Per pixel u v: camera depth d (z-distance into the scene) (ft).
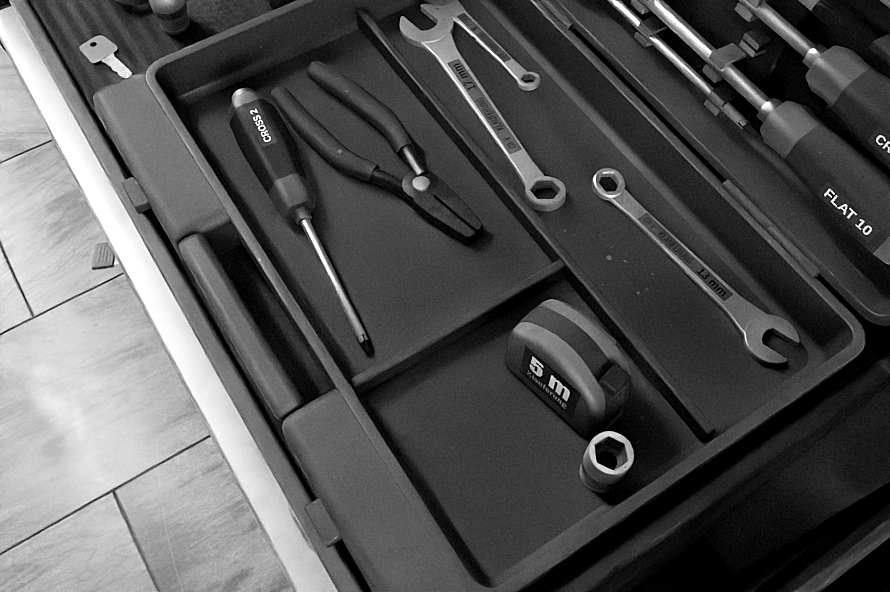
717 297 1.701
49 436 4.202
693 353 1.657
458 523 1.492
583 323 1.458
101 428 4.223
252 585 3.858
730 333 1.679
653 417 1.592
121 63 2.043
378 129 1.909
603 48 1.865
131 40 2.090
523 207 1.762
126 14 2.137
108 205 2.009
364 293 1.719
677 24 1.702
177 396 4.310
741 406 1.603
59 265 4.686
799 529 2.708
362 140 1.914
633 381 1.627
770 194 1.674
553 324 1.467
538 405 1.602
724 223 1.737
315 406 1.476
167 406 4.283
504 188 1.788
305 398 1.630
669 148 1.779
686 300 1.715
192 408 4.278
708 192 1.735
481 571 1.452
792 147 1.542
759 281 1.721
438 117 1.911
